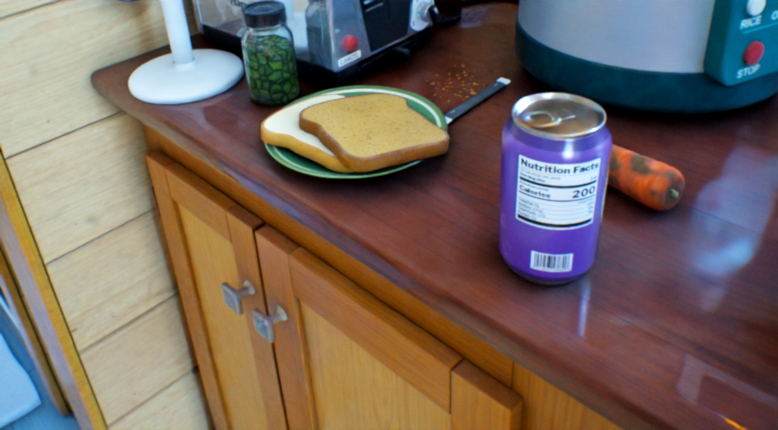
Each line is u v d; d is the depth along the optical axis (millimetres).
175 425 1157
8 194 825
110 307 987
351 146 558
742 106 605
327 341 721
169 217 925
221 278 886
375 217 541
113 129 899
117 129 903
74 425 1452
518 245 448
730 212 509
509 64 767
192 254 934
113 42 861
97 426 1034
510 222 447
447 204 548
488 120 661
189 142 698
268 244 721
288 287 725
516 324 434
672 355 400
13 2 763
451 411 577
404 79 757
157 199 933
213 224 816
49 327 952
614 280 459
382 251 509
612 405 387
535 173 414
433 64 785
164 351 1086
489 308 447
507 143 427
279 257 713
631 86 608
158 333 1065
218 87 761
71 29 819
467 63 779
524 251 446
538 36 670
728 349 399
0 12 757
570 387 408
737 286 442
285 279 723
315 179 596
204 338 1017
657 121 633
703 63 581
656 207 505
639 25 582
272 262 731
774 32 570
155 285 1031
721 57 562
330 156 569
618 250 484
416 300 588
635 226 506
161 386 1105
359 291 641
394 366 620
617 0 583
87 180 897
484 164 594
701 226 498
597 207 427
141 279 1009
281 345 802
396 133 582
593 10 602
